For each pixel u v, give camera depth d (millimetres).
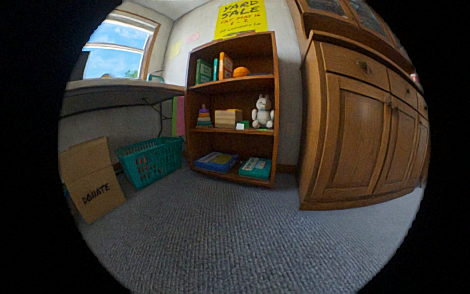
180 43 920
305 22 364
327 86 315
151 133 1175
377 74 181
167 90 670
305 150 601
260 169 707
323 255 198
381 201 269
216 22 729
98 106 365
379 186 272
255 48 600
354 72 243
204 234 350
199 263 213
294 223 400
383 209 218
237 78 556
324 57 280
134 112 882
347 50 220
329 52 262
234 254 271
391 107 172
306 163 545
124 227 217
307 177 484
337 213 381
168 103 1165
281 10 509
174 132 696
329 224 335
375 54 134
